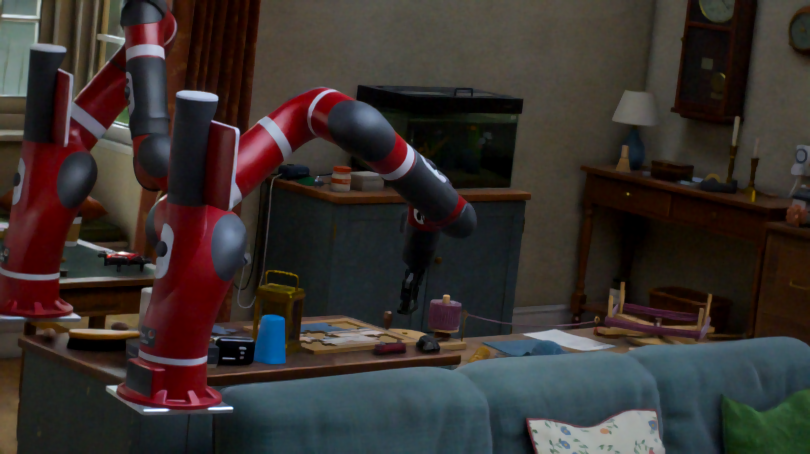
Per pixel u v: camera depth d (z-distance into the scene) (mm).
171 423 4570
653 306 9319
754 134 9283
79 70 8709
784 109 9161
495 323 8747
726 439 5289
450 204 4687
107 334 4724
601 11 9453
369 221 8189
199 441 4630
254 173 4516
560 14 9288
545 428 4878
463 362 5398
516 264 8754
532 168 9355
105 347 4729
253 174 4515
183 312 4248
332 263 8098
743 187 9335
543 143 9370
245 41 8047
